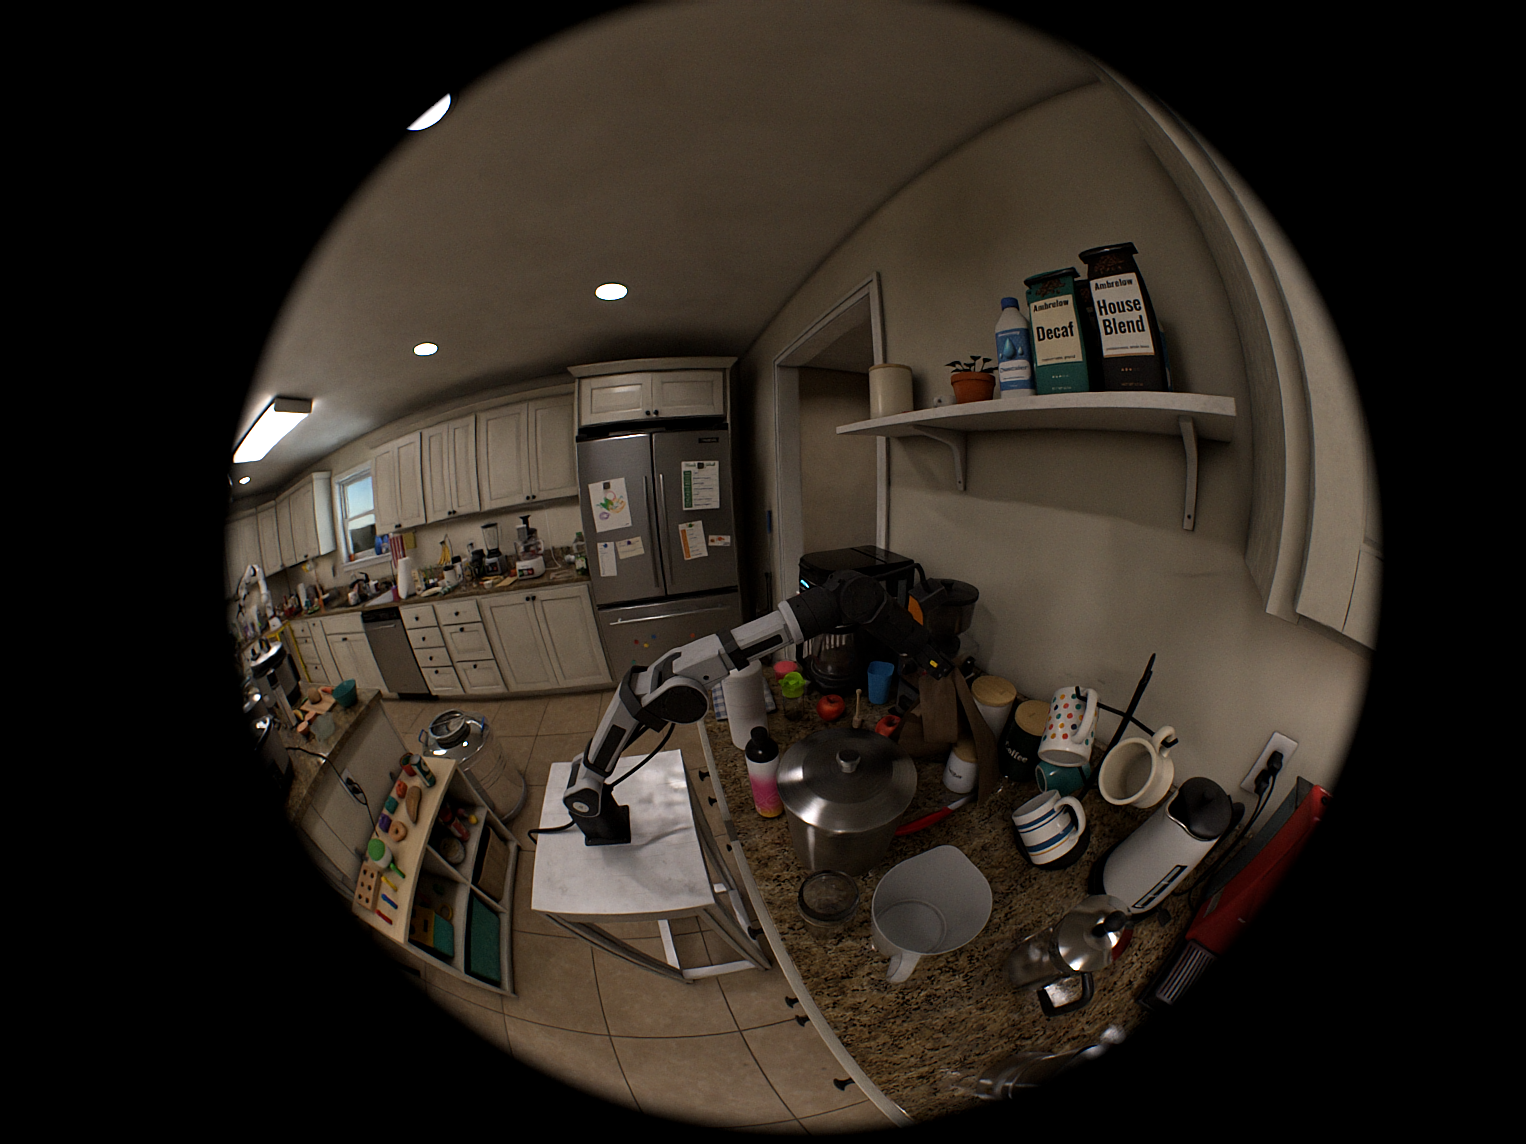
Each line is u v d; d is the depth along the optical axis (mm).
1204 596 258
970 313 596
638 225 703
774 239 932
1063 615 529
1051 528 542
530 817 976
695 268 1083
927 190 531
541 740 1529
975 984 137
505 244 496
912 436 884
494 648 1695
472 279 563
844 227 854
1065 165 192
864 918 288
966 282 571
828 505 3191
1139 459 350
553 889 251
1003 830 394
